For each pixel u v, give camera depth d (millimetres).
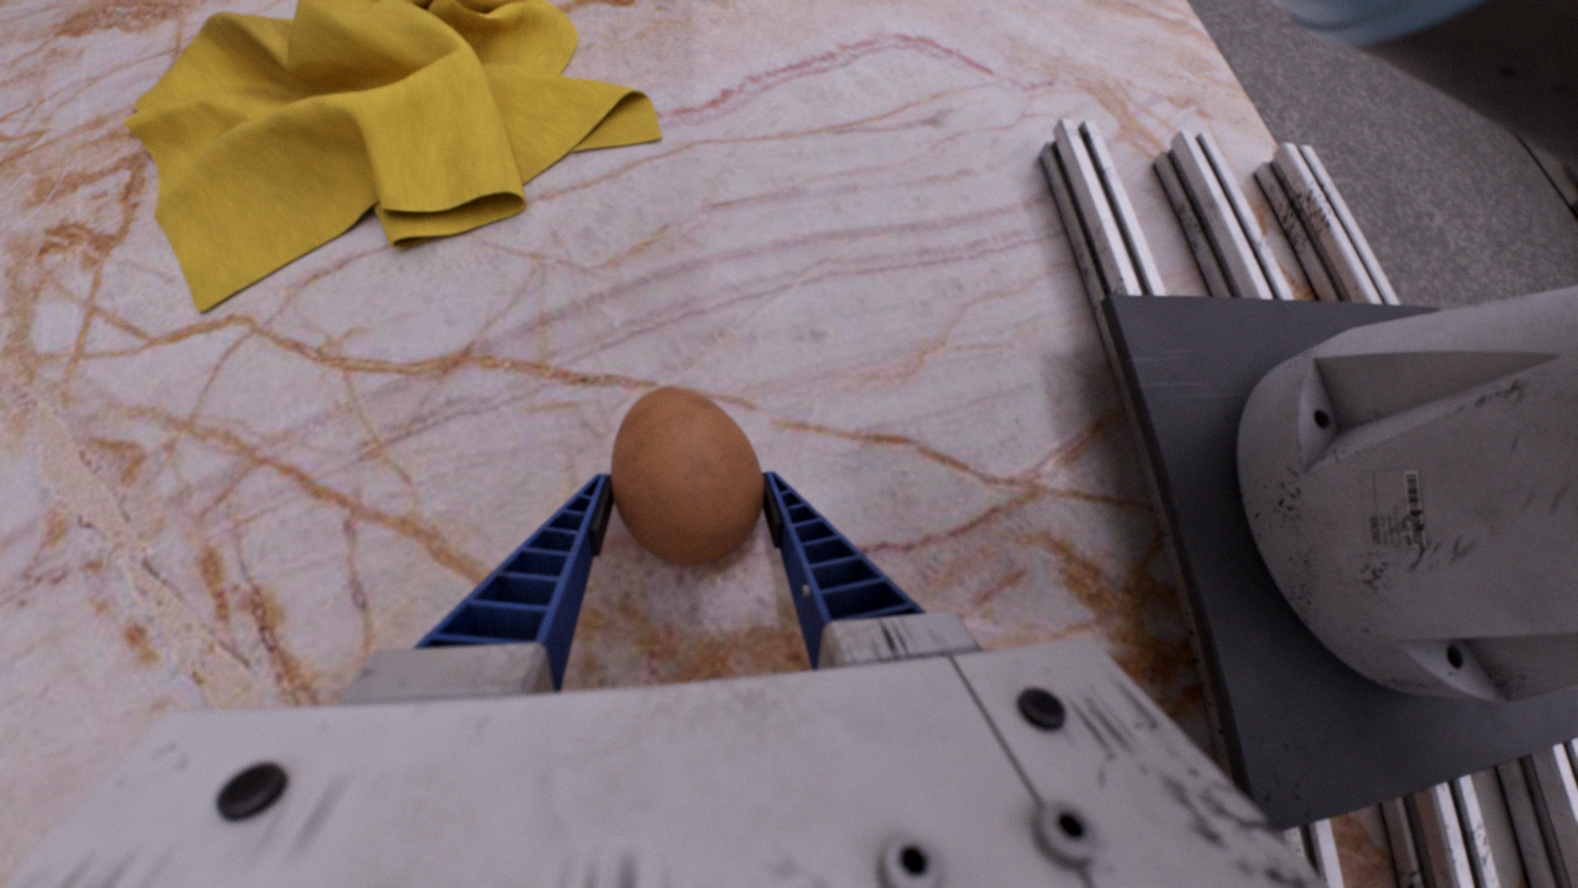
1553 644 104
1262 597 146
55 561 143
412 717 56
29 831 118
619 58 237
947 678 70
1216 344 175
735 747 57
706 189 212
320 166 192
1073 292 210
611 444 173
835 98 238
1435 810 135
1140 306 178
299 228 190
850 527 170
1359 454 125
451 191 190
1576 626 92
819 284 201
